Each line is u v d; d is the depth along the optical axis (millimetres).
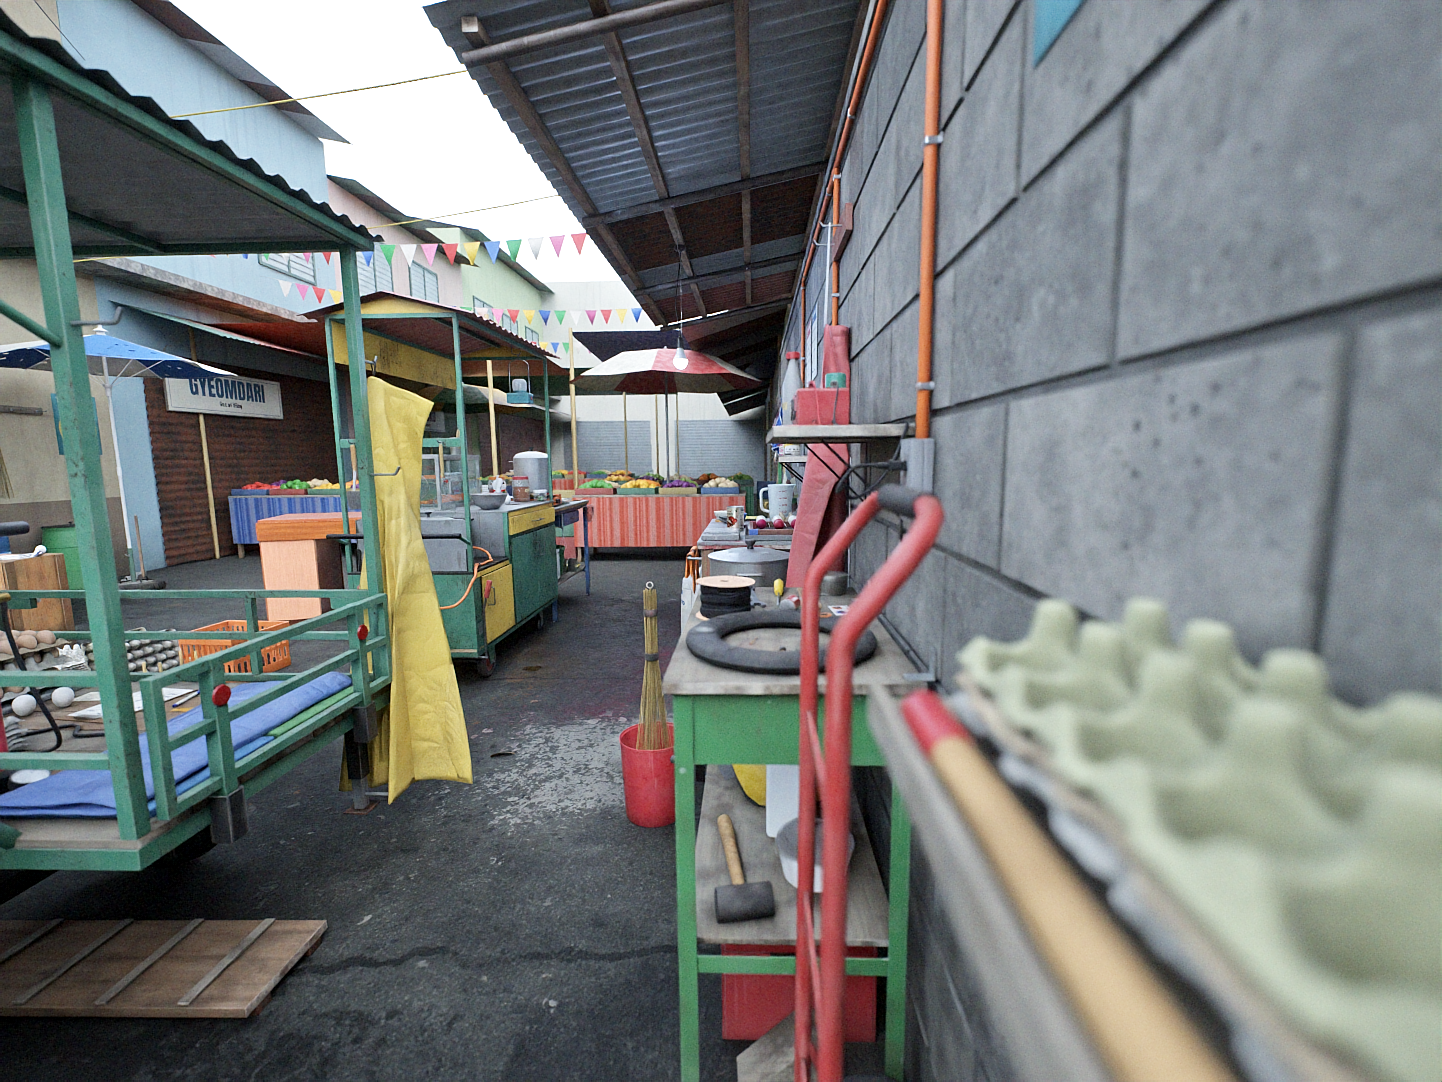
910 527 1121
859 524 808
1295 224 325
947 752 296
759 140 2580
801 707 851
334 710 1609
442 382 4047
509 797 2168
